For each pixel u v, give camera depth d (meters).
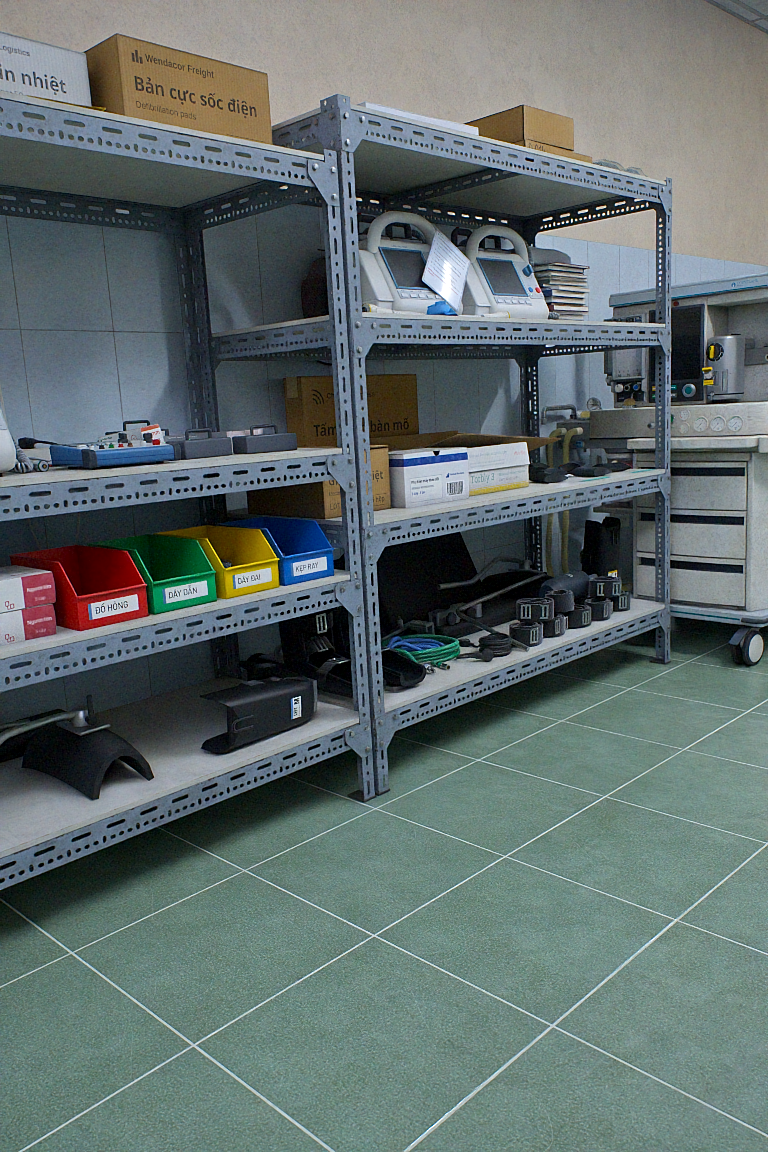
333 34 2.919
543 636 3.009
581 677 3.318
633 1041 1.453
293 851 2.130
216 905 1.916
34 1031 1.557
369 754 2.366
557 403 3.928
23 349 2.323
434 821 2.242
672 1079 1.370
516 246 3.020
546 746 2.683
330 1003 1.583
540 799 2.333
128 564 1.931
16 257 2.291
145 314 2.548
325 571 2.246
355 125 2.146
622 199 3.273
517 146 2.564
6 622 1.730
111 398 2.499
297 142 2.379
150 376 2.575
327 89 2.921
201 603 2.004
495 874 1.978
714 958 1.652
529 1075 1.392
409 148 2.278
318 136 2.163
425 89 3.220
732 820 2.168
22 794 1.972
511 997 1.573
